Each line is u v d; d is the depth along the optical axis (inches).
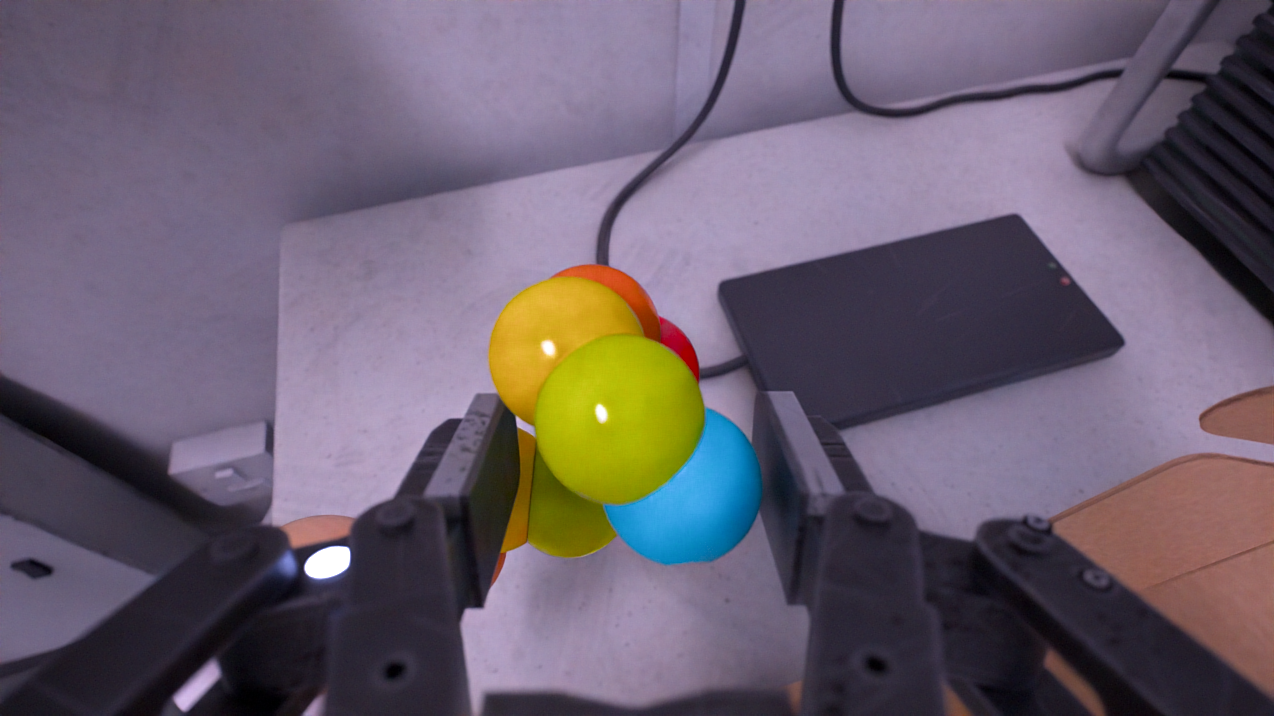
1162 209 16.40
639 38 16.33
